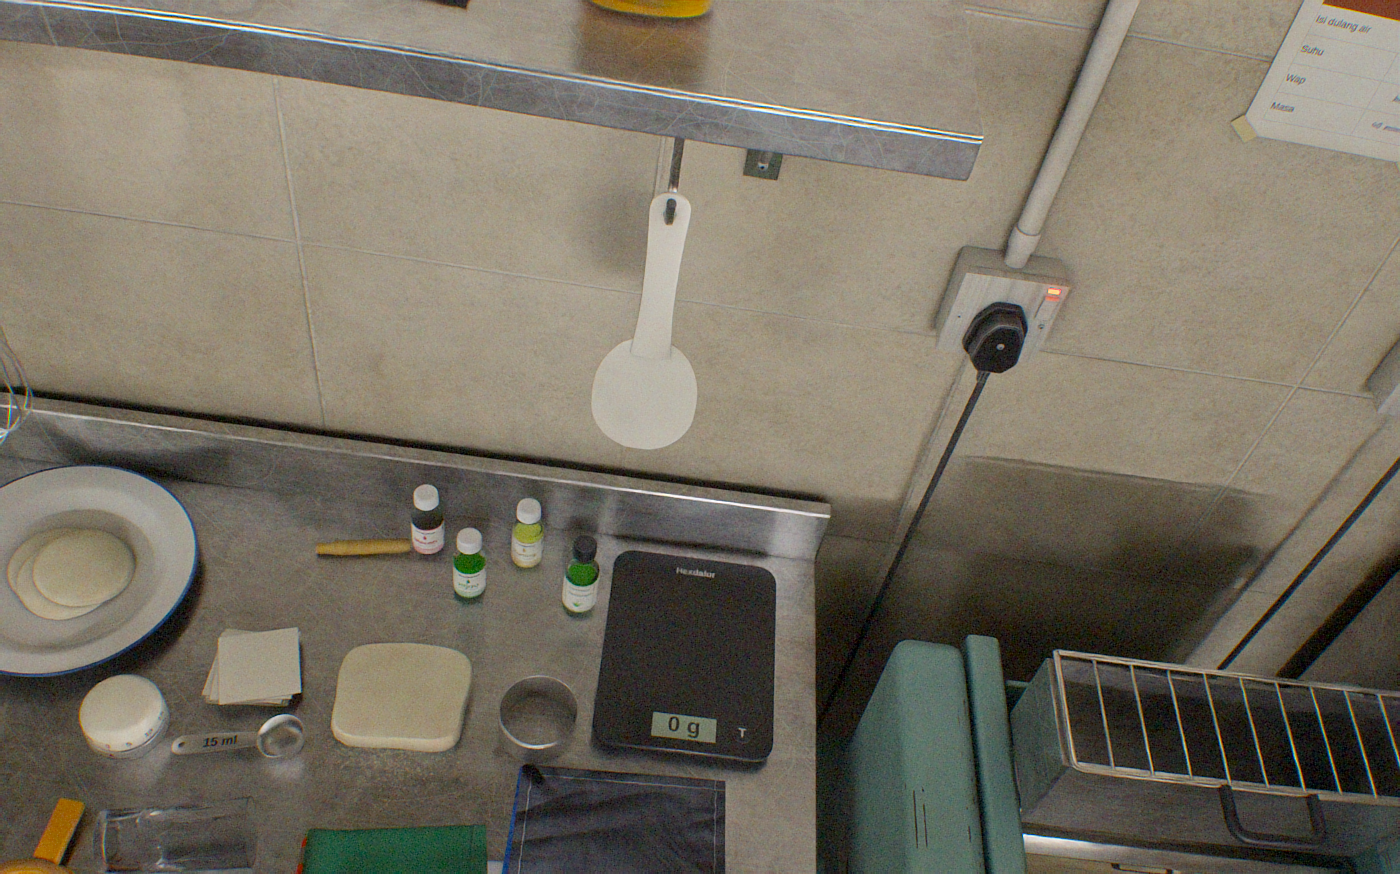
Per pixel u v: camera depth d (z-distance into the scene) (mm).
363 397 1190
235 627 1151
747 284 1051
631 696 1139
